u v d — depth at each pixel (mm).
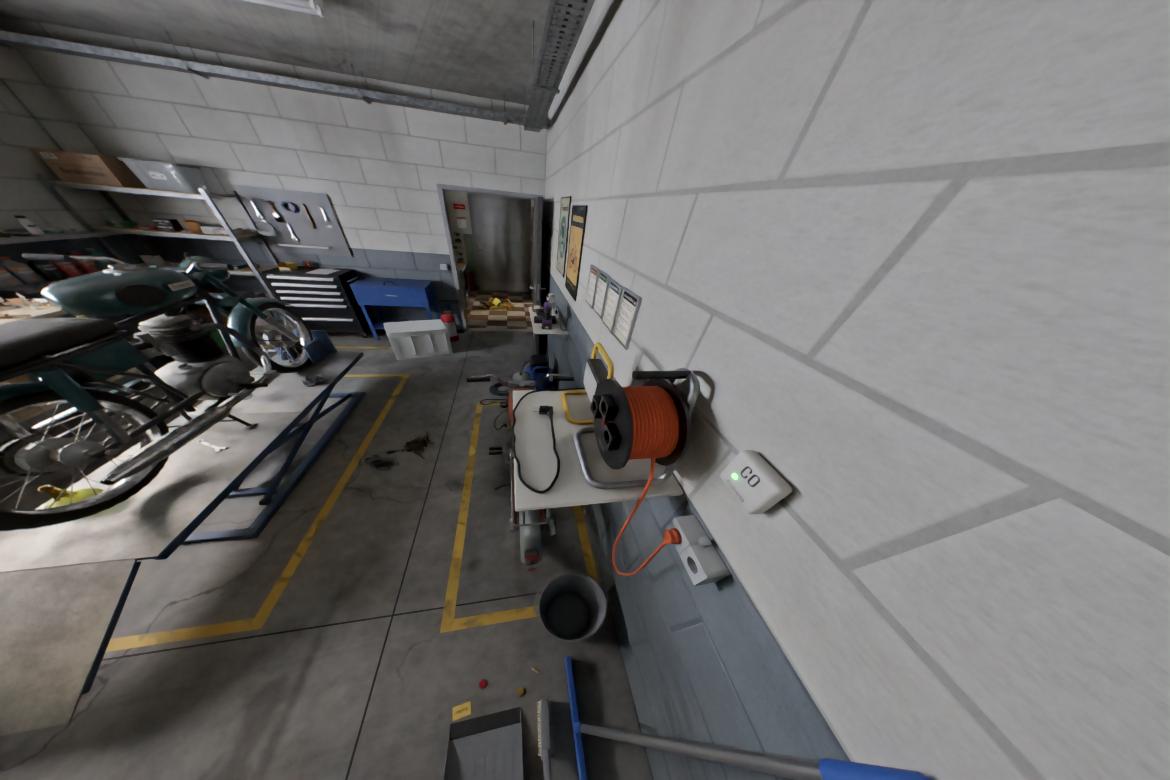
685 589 760
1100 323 208
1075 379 218
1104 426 208
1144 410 194
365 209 3185
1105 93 202
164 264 3060
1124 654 204
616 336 1164
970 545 273
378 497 1868
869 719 360
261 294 3419
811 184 403
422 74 2351
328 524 1690
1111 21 199
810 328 412
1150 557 195
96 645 1013
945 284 281
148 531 1205
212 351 1609
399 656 1233
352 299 3519
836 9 363
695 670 730
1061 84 218
